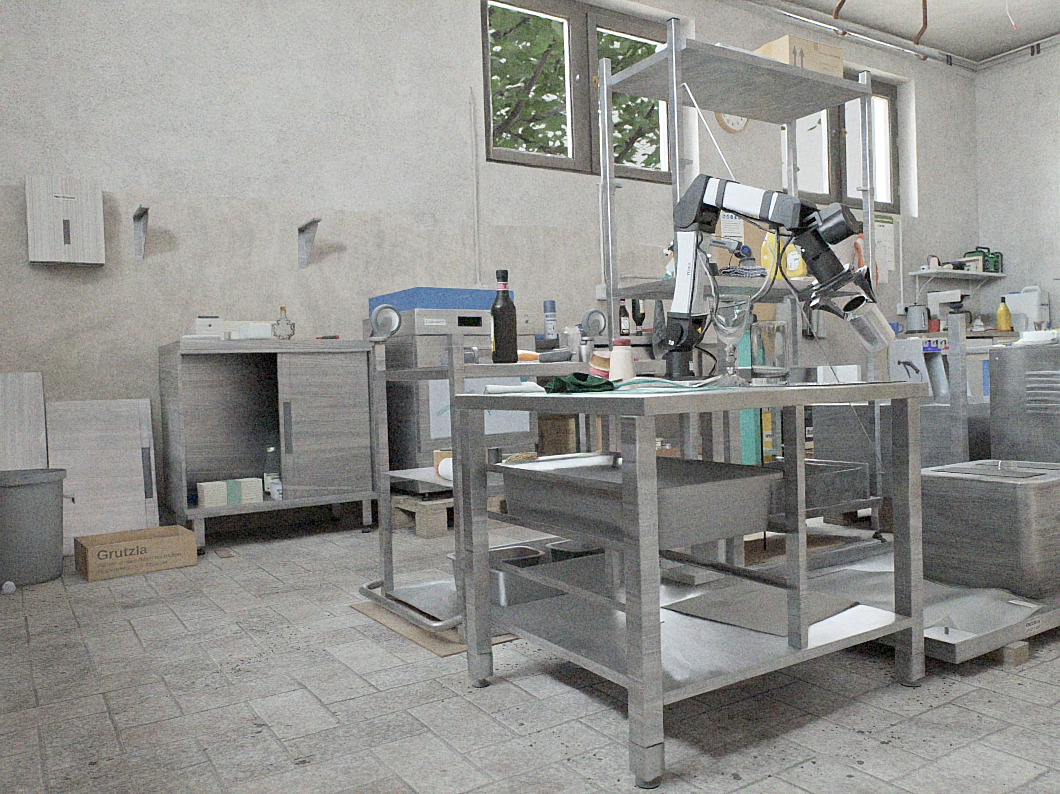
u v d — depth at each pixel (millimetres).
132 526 3489
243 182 3857
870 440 3159
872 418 3148
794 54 3013
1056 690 1636
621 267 5056
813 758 1385
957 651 1690
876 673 1761
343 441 3611
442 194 4409
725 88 2984
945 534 2322
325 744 1505
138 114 3619
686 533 1383
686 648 1518
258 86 3895
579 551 2420
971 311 7112
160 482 3660
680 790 1294
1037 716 1519
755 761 1382
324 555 3199
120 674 1920
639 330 4288
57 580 2925
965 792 1258
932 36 6544
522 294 4674
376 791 1324
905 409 1659
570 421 4188
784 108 3234
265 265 3908
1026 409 2841
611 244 2907
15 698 1789
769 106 3204
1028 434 2839
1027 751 1384
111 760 1470
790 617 1511
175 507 3435
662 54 2690
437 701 1690
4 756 1501
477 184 4523
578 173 5073
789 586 1509
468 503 1748
